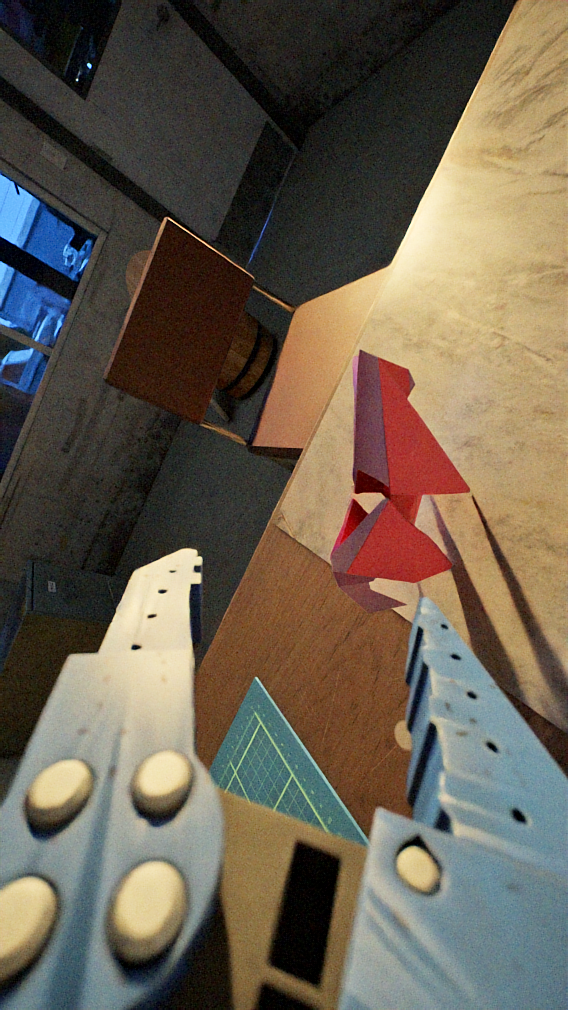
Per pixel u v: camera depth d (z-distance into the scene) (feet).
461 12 5.648
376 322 1.218
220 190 8.501
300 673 1.028
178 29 7.331
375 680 0.857
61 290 17.821
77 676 0.172
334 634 0.981
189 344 3.076
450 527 0.827
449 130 5.053
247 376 6.723
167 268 2.938
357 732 0.852
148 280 2.889
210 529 6.783
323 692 0.953
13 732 5.085
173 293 2.978
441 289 1.050
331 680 0.946
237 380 6.736
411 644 0.305
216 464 7.376
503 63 1.129
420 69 6.036
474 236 1.017
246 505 6.111
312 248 7.015
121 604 0.278
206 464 7.723
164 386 3.030
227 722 1.194
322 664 0.981
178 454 9.088
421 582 0.840
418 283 1.126
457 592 0.775
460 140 1.172
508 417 0.802
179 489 8.404
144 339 2.926
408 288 1.152
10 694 4.907
